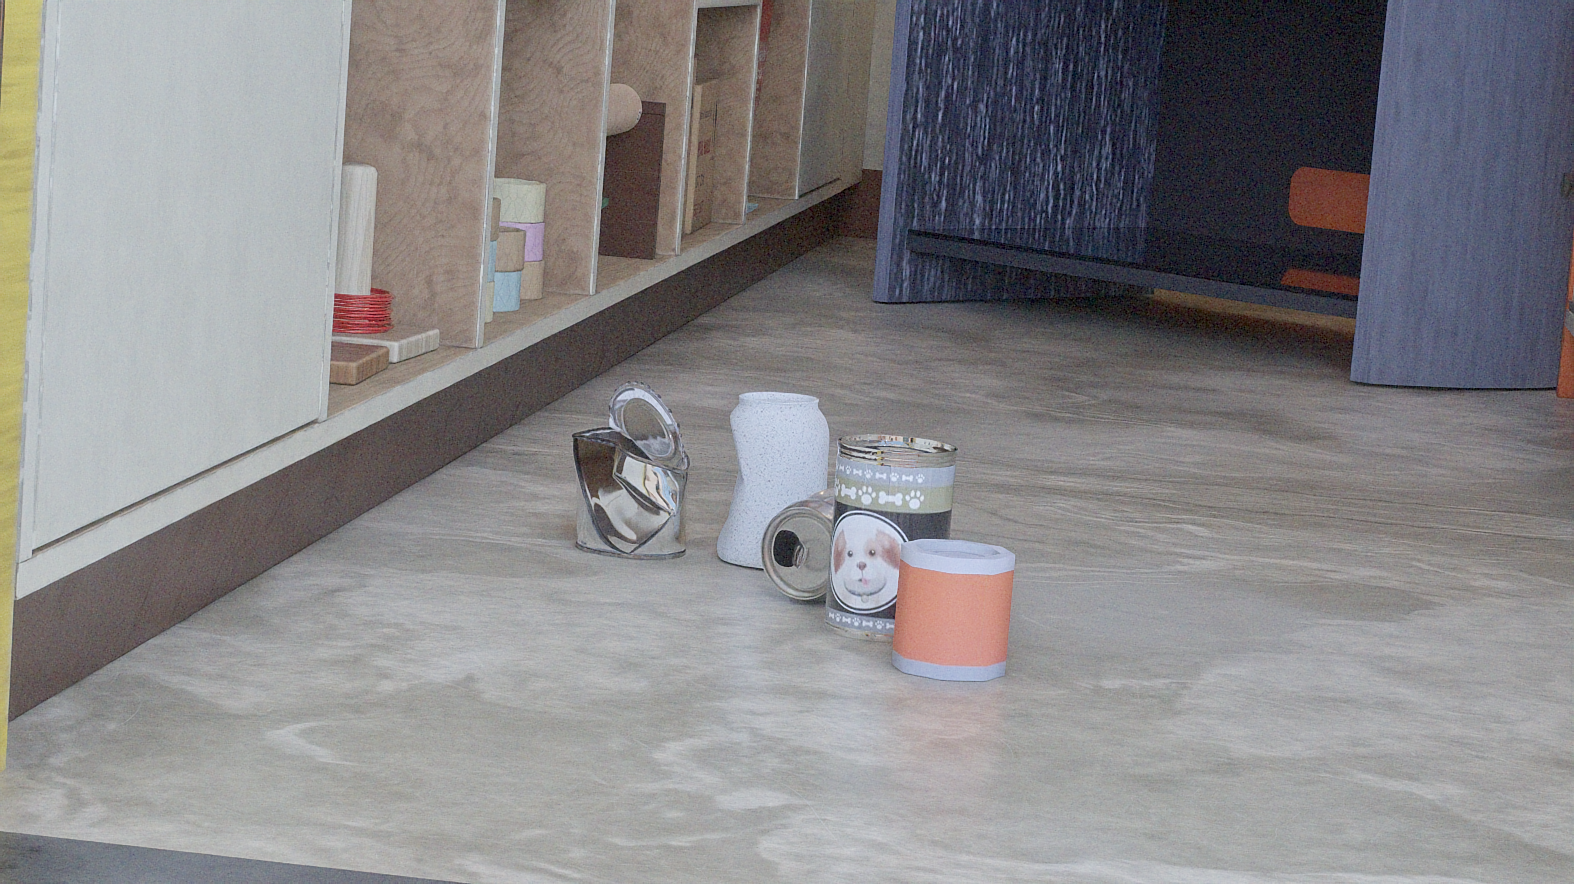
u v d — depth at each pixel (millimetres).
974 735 1976
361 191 2613
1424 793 1920
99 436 1828
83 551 1819
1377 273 3802
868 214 5227
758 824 1742
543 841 1678
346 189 2613
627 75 3588
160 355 1917
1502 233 3840
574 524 2564
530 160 3149
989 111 4367
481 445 2909
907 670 2128
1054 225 4488
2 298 1669
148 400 1904
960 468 2988
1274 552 2680
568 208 3150
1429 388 3852
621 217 3538
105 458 1841
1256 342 4191
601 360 3414
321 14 2176
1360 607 2474
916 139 4279
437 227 2703
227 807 1696
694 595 2327
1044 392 3553
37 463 1738
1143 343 4083
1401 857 1775
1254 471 3107
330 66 2208
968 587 2112
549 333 2983
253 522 2249
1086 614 2367
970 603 2114
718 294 4126
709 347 3715
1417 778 1955
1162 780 1902
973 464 3017
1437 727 2093
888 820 1770
